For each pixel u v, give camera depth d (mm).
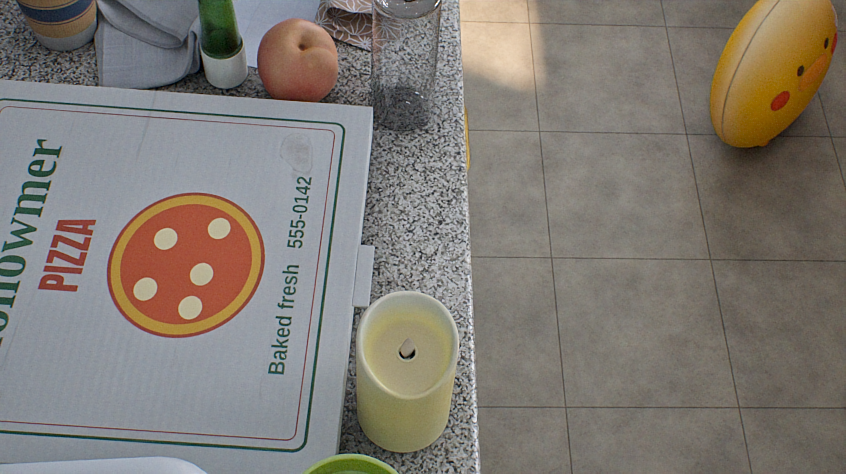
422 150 1053
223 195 956
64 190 948
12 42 1099
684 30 2442
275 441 830
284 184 966
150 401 843
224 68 1054
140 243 922
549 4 2463
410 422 829
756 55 2016
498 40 2390
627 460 1855
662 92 2333
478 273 2048
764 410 1923
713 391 1938
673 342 1990
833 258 2116
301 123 1007
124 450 819
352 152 991
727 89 2041
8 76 1074
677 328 2007
